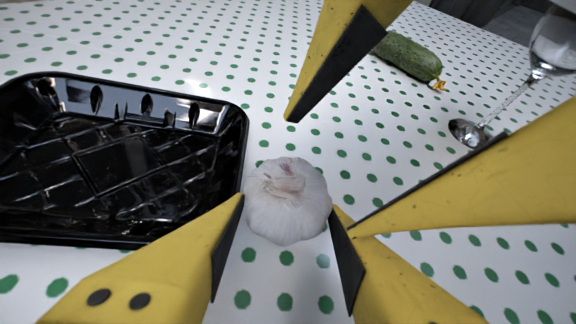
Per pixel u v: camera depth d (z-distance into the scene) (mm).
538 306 193
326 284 179
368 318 71
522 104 418
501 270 208
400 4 88
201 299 69
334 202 227
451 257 209
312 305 169
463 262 208
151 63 327
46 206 170
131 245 140
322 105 325
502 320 182
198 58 353
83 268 162
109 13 400
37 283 153
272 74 356
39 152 197
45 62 294
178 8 455
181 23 417
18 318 141
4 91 199
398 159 279
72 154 199
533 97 443
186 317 58
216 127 258
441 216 64
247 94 315
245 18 473
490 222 56
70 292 54
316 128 292
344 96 347
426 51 388
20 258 160
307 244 197
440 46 540
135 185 196
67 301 52
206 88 310
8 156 188
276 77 352
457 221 61
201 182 213
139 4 440
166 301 55
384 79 399
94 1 420
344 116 316
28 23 343
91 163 201
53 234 133
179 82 309
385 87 382
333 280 182
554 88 485
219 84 320
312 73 102
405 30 573
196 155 233
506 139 54
